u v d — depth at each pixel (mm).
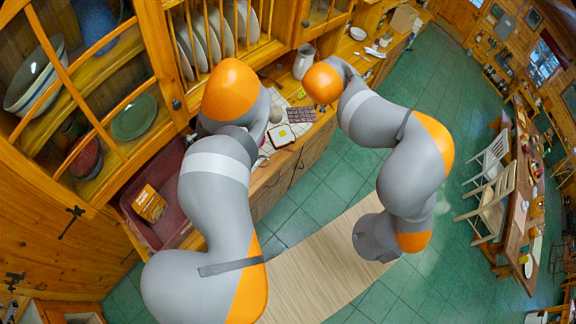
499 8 2585
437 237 2051
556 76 2120
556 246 1971
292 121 1267
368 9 1554
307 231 1955
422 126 451
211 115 509
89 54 286
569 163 2345
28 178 257
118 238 1218
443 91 3053
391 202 454
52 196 349
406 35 1933
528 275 1131
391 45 1778
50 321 594
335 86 668
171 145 947
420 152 422
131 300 1459
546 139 3080
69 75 268
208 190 365
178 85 593
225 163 390
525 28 2315
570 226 2245
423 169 412
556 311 1066
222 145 401
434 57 3460
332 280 1018
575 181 2407
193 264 318
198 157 385
